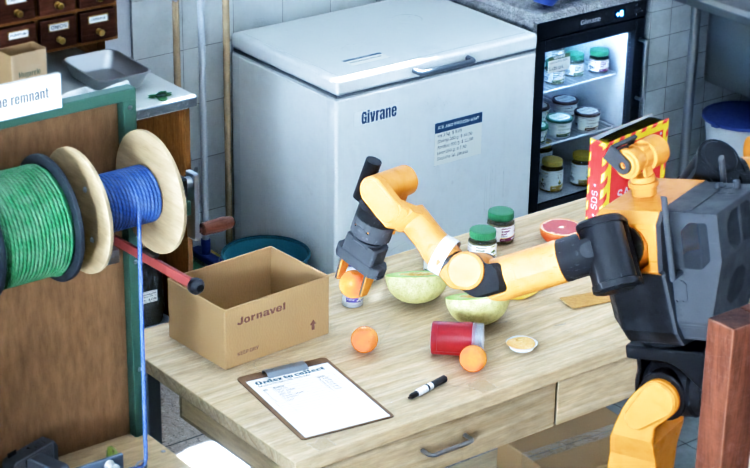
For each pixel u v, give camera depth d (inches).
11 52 240.04
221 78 278.90
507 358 189.07
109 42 266.85
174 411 249.52
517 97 277.30
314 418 177.96
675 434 179.34
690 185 171.49
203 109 270.80
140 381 174.72
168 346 190.33
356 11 282.93
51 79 159.21
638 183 169.94
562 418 191.47
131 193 157.89
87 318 170.31
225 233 288.28
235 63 274.98
